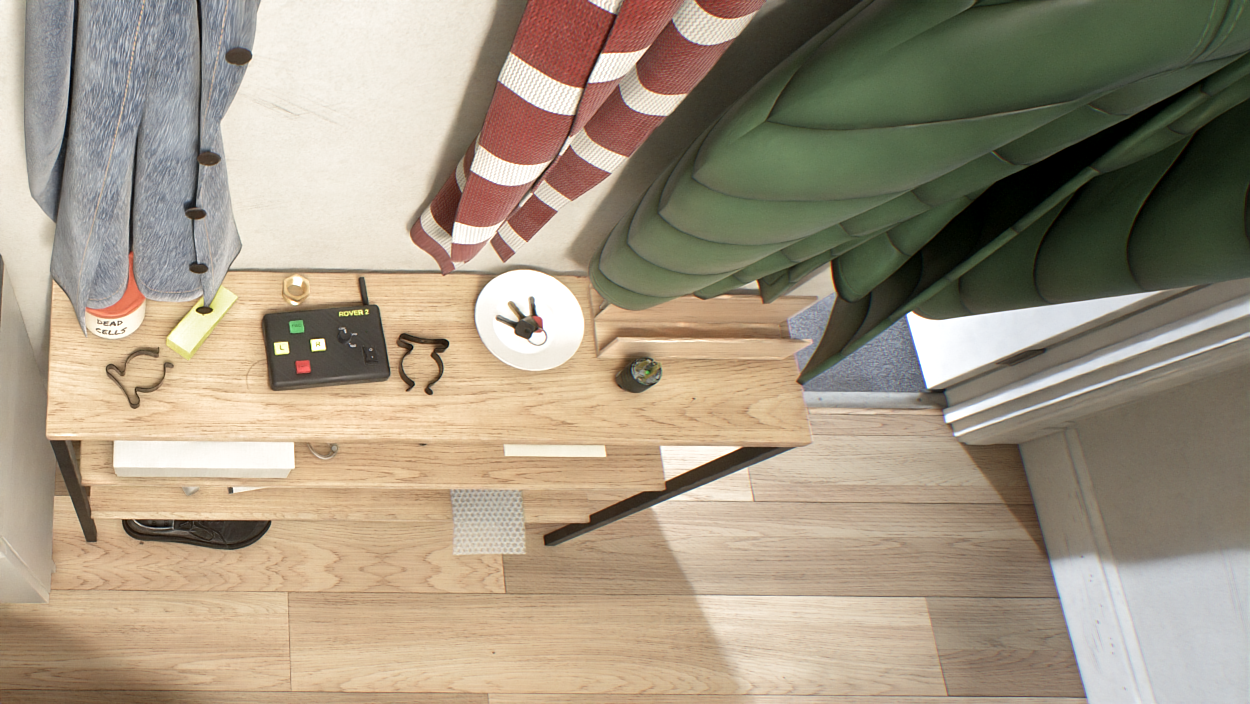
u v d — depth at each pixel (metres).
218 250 0.901
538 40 0.715
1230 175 0.728
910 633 1.915
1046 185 0.793
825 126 0.673
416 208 1.134
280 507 1.758
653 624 1.914
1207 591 1.683
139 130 0.745
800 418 1.205
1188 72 0.585
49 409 1.198
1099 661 1.858
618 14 0.646
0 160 1.041
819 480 2.008
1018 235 0.926
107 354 1.221
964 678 1.890
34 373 1.559
